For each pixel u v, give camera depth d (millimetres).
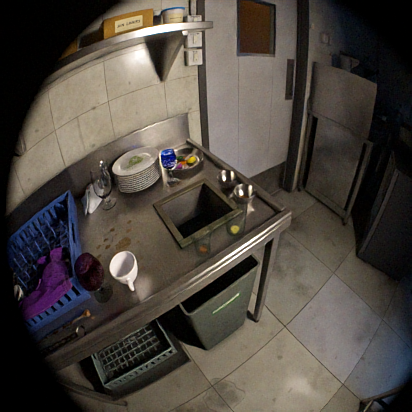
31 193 627
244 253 647
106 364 863
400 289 1362
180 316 1345
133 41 506
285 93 1553
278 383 1025
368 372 956
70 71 518
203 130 1195
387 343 1067
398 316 1195
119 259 555
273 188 2155
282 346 1196
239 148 1579
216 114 1288
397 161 1140
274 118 1639
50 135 607
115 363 891
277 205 745
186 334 1258
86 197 728
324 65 1320
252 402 947
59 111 587
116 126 849
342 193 1840
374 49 1963
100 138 821
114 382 748
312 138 2017
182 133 1094
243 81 1260
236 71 1181
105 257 611
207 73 1076
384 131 1602
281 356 1149
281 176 2140
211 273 588
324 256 1673
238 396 978
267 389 1003
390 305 1281
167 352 922
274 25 1086
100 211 766
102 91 699
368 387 874
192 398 960
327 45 1393
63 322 428
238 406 931
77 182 812
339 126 1508
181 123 1055
